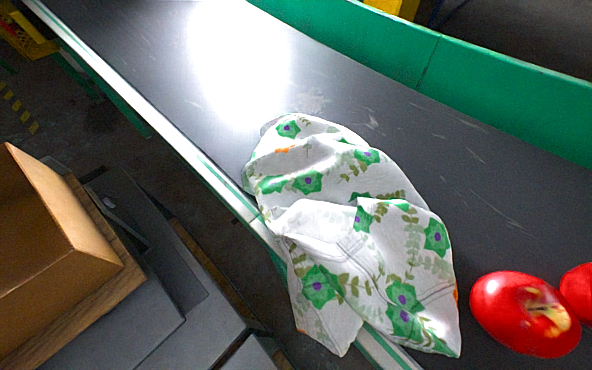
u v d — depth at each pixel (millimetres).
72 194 547
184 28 704
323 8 600
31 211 540
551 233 382
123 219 574
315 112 528
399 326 293
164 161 1492
